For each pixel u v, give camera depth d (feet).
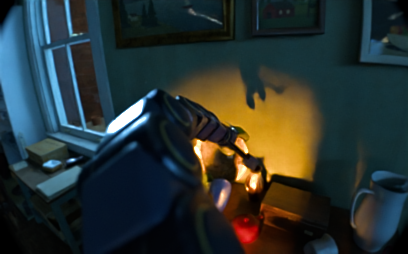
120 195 0.262
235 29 2.413
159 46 3.007
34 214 5.129
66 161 4.572
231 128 1.480
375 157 2.097
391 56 1.671
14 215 5.284
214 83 2.774
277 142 2.615
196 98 2.989
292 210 2.066
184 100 0.842
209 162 3.097
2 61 4.690
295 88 2.306
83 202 0.294
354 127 2.123
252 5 2.131
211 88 2.820
